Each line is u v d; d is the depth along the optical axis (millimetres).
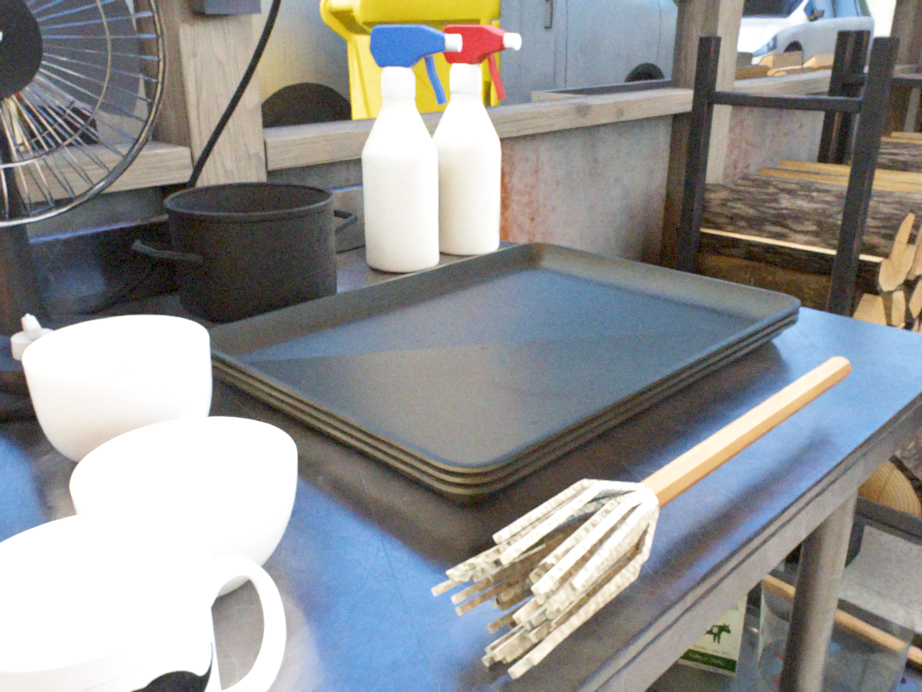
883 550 2023
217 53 976
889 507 1002
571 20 6268
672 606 434
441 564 465
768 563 521
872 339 792
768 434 611
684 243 1695
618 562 423
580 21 6344
